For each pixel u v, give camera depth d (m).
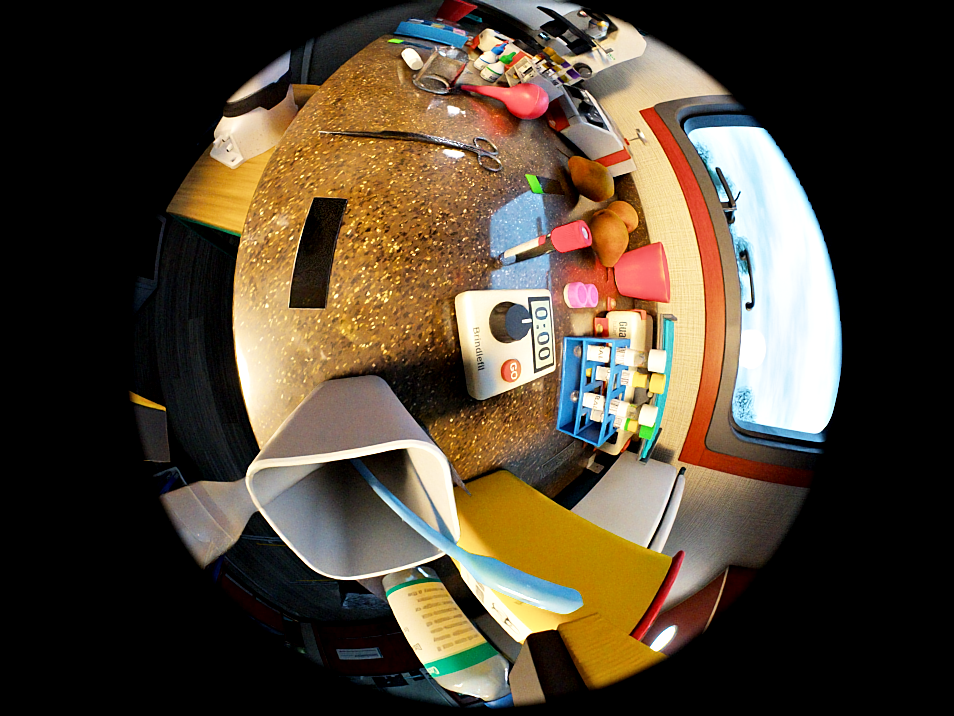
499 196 0.153
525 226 0.173
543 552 0.081
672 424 0.316
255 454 0.504
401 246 0.116
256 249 0.060
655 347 0.343
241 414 0.477
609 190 0.188
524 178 0.168
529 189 0.173
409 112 0.089
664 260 0.258
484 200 0.145
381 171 0.096
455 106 0.109
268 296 0.072
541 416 0.210
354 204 0.093
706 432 0.235
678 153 0.159
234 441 0.424
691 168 0.154
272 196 0.056
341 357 0.103
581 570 0.061
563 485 0.274
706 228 0.192
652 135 0.186
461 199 0.134
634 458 0.306
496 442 0.177
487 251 0.153
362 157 0.085
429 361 0.136
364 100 0.062
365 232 0.101
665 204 0.257
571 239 0.098
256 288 0.065
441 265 0.133
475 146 0.128
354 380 0.095
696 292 0.255
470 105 0.117
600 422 0.215
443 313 0.138
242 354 0.063
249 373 0.067
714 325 0.227
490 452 0.175
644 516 0.167
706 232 0.195
